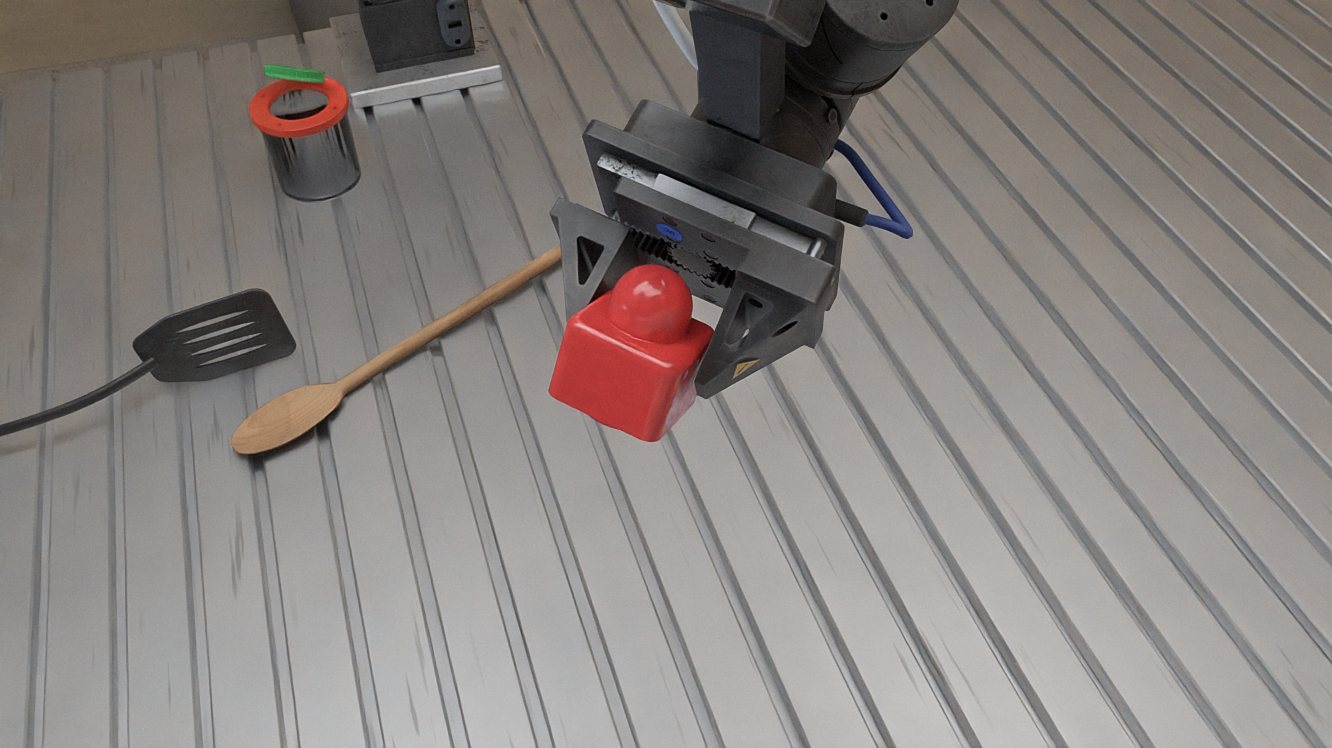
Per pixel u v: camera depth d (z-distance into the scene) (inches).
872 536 30.84
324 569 30.41
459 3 43.41
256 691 28.11
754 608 29.42
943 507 31.45
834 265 17.67
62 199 40.85
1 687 28.33
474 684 28.13
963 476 32.74
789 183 17.33
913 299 37.58
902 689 27.88
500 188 41.74
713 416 33.73
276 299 37.31
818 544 30.70
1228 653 28.44
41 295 37.58
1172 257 38.03
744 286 17.02
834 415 33.69
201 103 44.67
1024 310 36.49
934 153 41.96
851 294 37.53
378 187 41.10
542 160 42.81
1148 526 31.40
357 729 27.41
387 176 42.29
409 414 33.96
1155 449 32.69
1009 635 28.82
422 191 40.92
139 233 39.58
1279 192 40.15
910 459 32.57
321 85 39.87
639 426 17.18
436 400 34.31
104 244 39.25
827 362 35.76
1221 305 36.50
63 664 28.70
